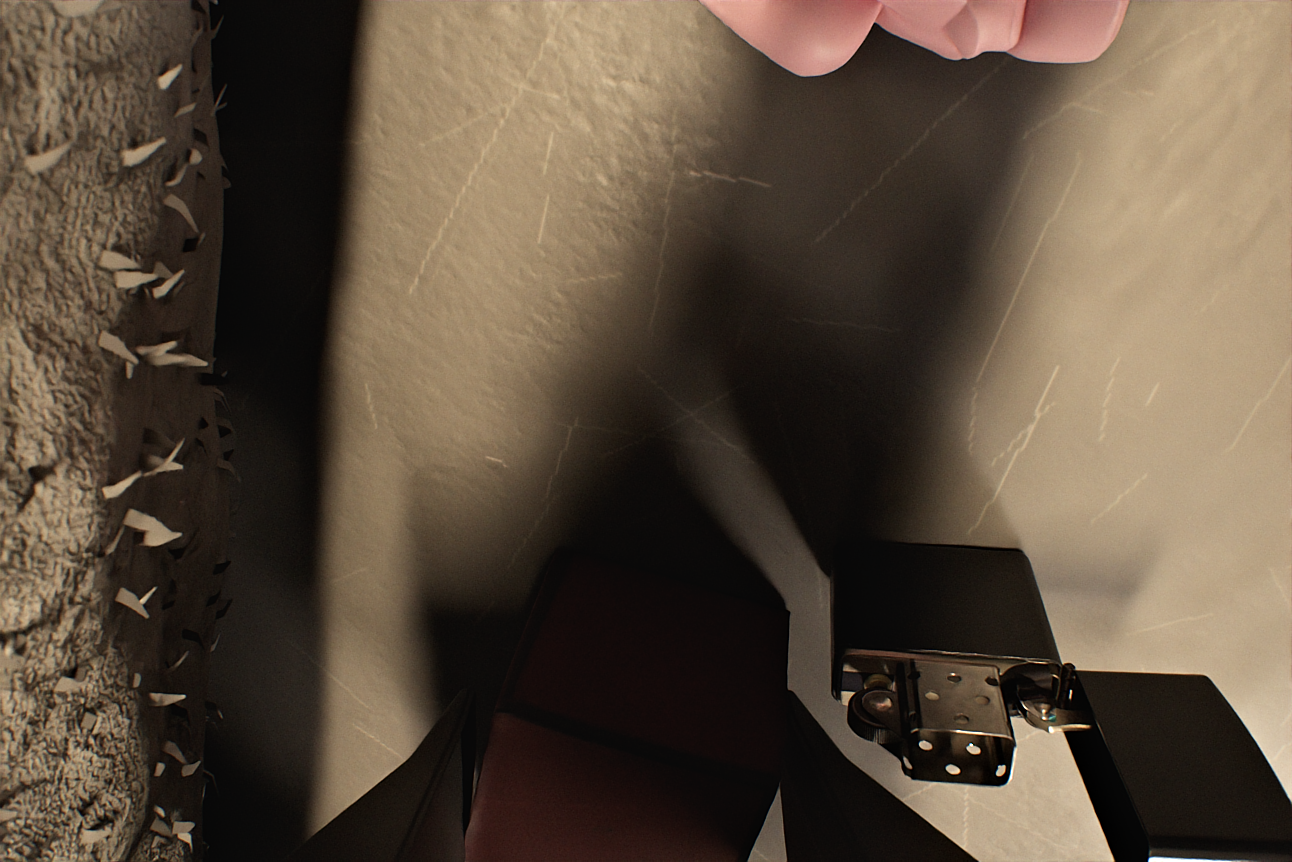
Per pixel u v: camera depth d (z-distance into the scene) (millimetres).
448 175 190
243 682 254
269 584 239
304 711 256
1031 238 180
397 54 182
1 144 87
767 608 219
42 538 101
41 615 106
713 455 208
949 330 189
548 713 180
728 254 189
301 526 231
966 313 187
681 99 178
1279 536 198
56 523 102
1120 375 188
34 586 103
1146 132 170
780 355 196
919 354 192
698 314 195
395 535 228
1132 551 204
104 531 111
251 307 208
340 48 182
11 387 97
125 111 101
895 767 237
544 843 191
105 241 105
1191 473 195
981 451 199
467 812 195
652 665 196
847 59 156
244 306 208
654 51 175
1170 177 172
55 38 88
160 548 140
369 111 187
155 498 141
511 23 176
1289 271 176
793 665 228
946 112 173
